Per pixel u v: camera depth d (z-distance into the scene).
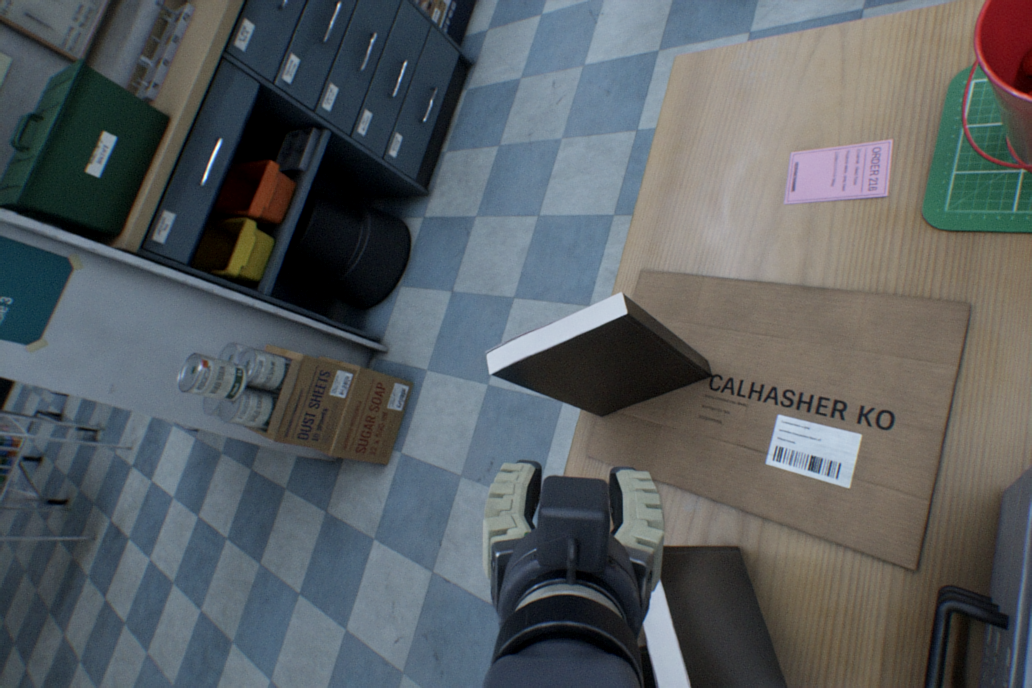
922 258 0.534
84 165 1.463
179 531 2.646
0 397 5.030
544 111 2.077
